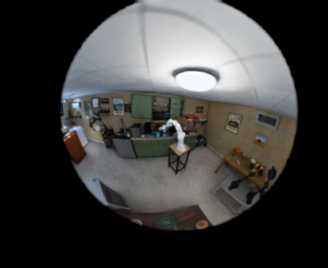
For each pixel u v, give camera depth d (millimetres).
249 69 134
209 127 2780
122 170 921
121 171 874
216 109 2443
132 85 774
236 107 1609
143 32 70
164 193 703
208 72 307
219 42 91
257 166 459
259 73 109
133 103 1484
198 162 1774
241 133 1375
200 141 2595
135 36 74
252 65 102
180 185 968
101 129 1226
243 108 1372
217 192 618
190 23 53
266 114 705
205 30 66
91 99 956
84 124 821
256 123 943
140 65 267
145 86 896
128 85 748
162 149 1814
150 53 179
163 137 1736
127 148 1340
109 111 1406
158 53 185
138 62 232
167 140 1802
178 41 123
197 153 2230
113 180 481
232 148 1569
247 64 116
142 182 847
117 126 1648
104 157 919
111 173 624
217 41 91
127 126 1803
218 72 278
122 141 1256
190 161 1827
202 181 1053
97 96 1093
